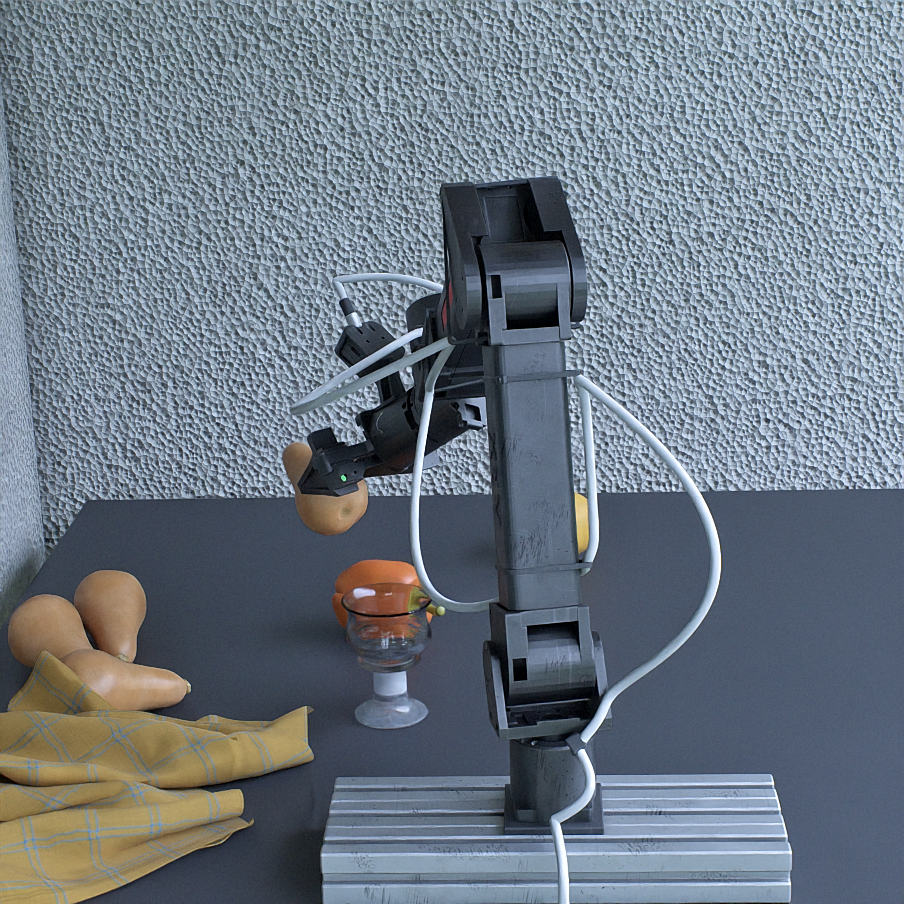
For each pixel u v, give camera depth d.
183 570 2.033
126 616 1.807
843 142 2.167
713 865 1.356
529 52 2.152
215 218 2.220
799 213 2.192
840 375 2.245
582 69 2.155
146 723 1.579
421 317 1.698
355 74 2.167
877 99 2.152
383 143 2.188
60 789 1.503
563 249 1.368
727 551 2.041
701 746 1.604
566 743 1.372
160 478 2.314
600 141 2.178
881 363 2.239
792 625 1.845
